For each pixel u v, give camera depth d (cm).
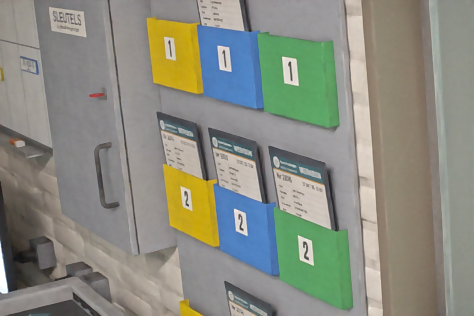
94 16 216.2
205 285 217.7
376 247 165.7
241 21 180.6
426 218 164.9
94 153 220.2
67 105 239.6
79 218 247.3
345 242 168.9
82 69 227.5
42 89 279.9
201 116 204.5
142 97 218.8
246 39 180.1
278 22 174.3
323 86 163.0
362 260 168.2
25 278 334.6
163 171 223.6
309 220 174.6
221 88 191.0
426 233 165.3
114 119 217.4
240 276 203.6
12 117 307.4
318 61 162.8
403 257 164.0
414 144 161.5
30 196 312.6
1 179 335.4
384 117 158.2
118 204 224.0
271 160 180.0
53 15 236.4
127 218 221.8
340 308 171.0
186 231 215.4
